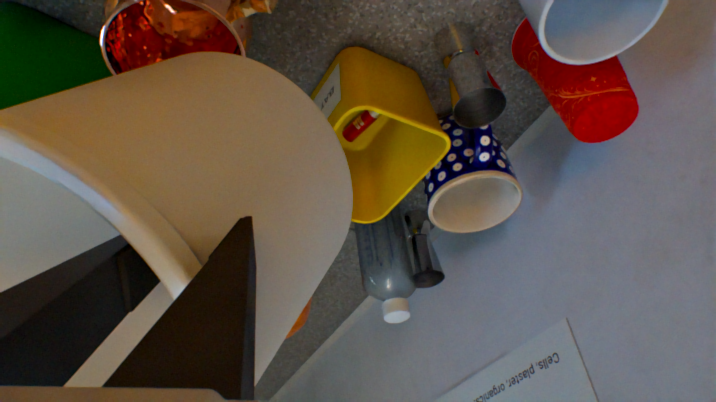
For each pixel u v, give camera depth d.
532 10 0.357
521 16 0.453
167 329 0.104
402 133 0.501
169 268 0.146
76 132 0.167
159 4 0.408
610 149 0.476
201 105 0.211
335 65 0.457
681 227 0.404
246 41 0.346
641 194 0.440
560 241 0.508
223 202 0.183
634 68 0.470
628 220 0.446
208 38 0.415
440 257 0.684
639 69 0.465
